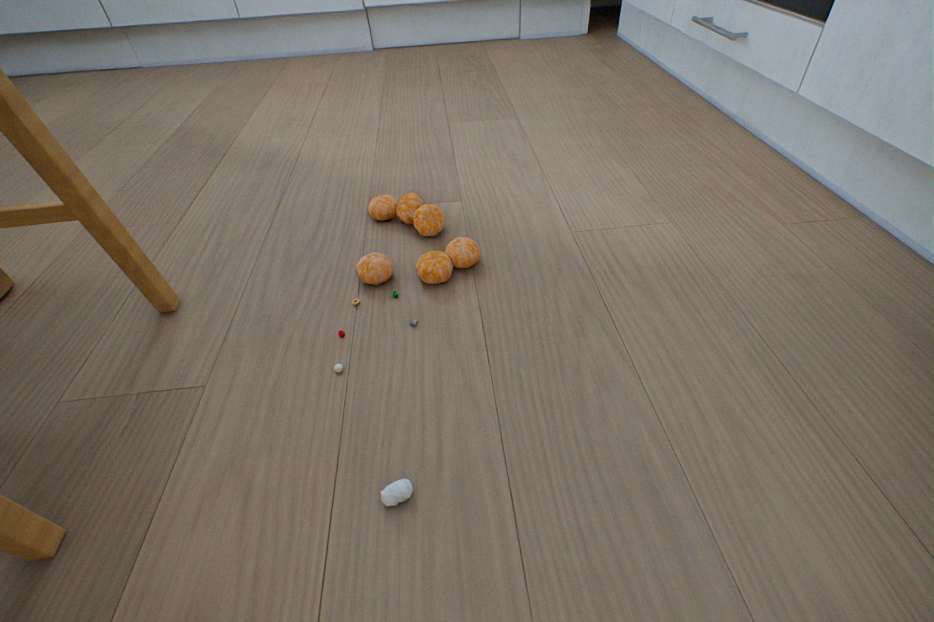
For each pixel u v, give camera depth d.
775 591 0.424
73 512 0.505
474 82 1.522
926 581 0.424
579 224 0.880
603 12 2.205
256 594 0.439
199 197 1.020
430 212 0.846
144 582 0.451
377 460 0.536
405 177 1.050
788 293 0.716
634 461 0.522
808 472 0.505
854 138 0.873
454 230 0.882
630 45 1.769
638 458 0.525
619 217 0.892
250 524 0.488
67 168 0.585
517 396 0.594
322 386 0.619
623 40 1.825
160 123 1.364
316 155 1.156
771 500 0.484
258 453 0.549
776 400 0.574
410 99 1.427
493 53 1.765
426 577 0.444
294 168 1.107
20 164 1.189
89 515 0.502
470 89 1.472
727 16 1.100
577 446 0.539
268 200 0.998
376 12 1.796
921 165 0.757
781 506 0.479
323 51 1.853
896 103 0.722
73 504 0.512
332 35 1.821
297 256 0.841
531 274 0.775
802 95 0.903
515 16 1.857
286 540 0.475
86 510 0.507
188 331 0.708
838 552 0.445
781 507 0.479
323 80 1.604
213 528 0.487
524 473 0.517
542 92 1.425
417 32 1.856
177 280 0.803
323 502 0.502
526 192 0.978
